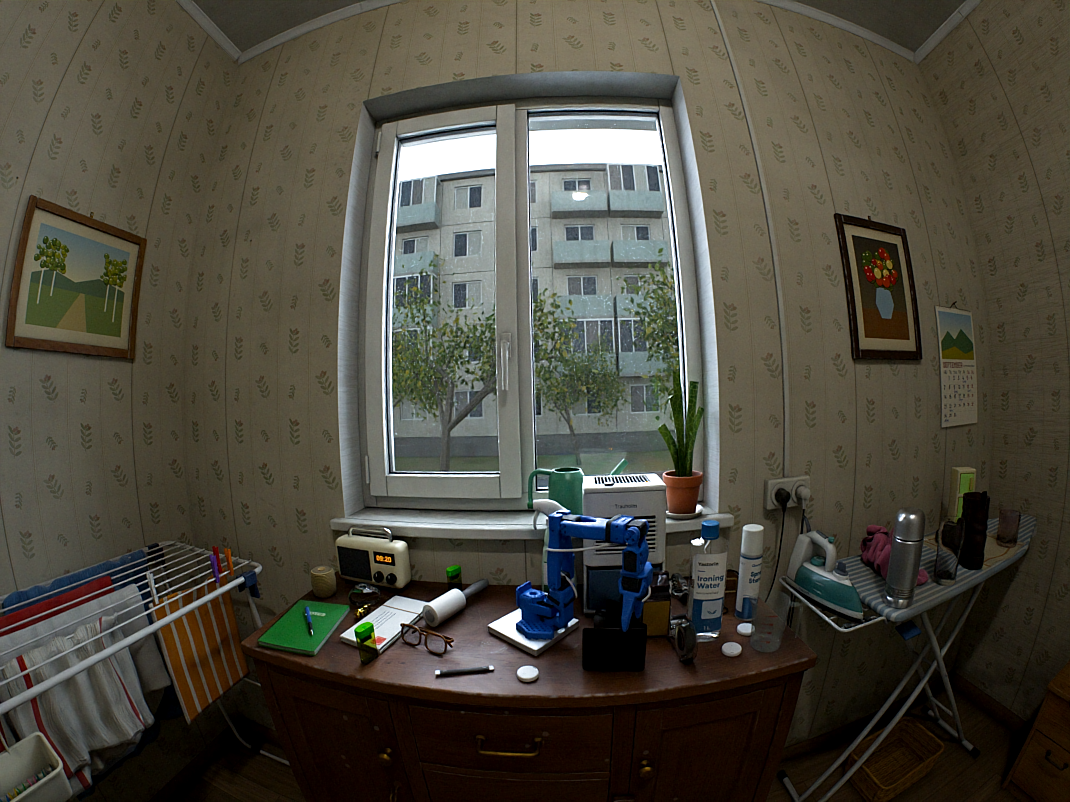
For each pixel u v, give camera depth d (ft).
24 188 1.063
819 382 3.279
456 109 3.835
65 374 1.873
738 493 3.309
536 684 1.959
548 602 2.447
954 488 2.731
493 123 3.810
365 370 3.780
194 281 3.557
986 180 2.671
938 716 2.547
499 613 2.813
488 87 3.593
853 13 2.957
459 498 3.807
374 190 3.791
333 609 2.591
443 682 1.947
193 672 2.046
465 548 3.402
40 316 1.515
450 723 1.926
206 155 3.503
